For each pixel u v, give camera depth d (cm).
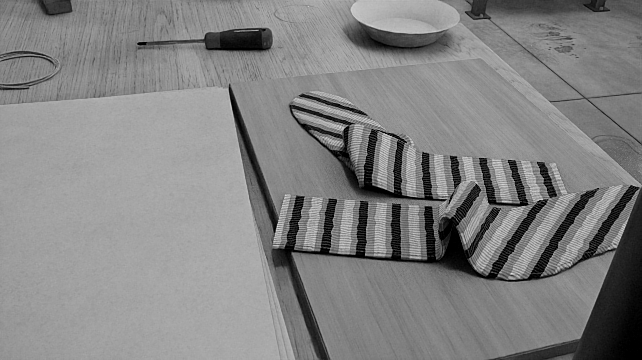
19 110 58.4
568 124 61.2
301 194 48.8
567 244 44.2
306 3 86.7
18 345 36.2
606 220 46.5
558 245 44.1
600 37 285.9
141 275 41.2
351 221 45.7
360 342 37.1
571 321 38.8
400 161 51.0
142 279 40.9
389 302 39.7
